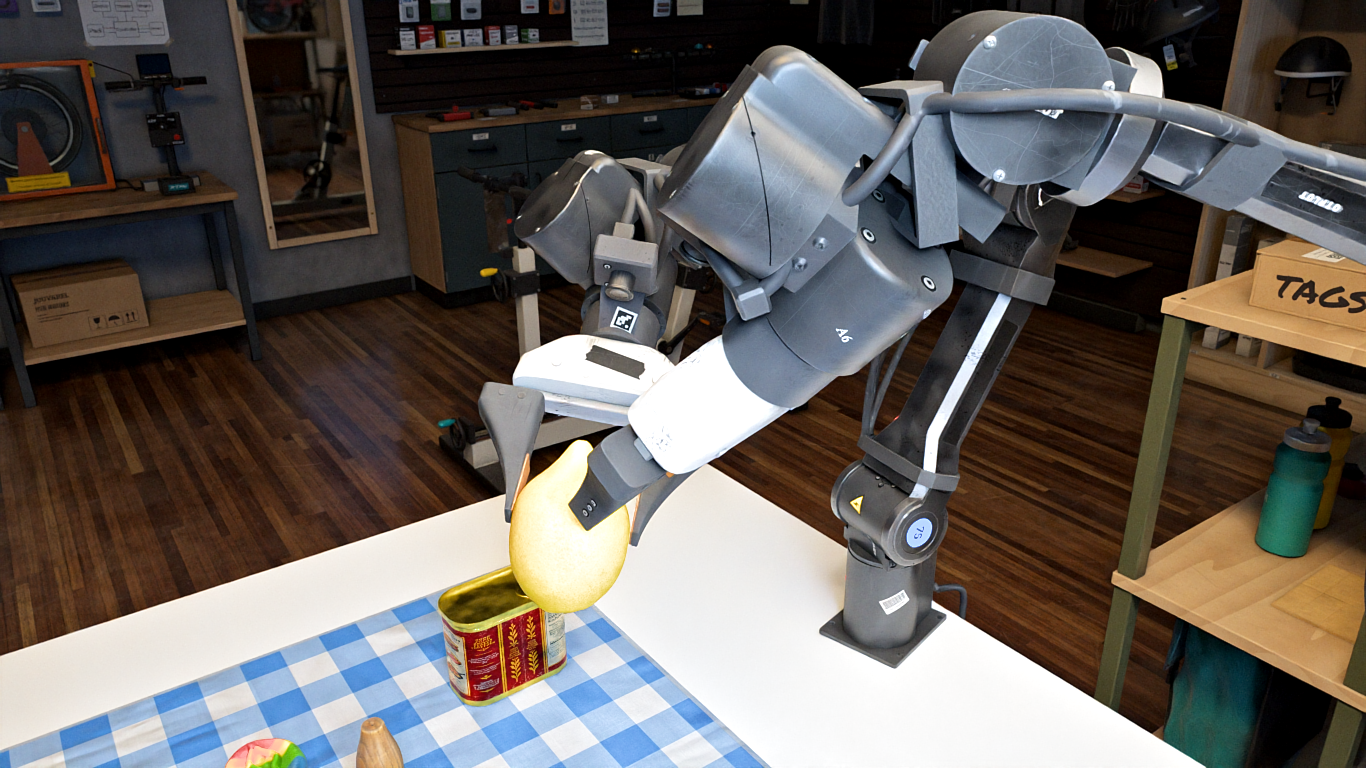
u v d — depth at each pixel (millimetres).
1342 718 1286
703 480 1155
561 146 4700
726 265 380
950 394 800
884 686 819
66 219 3522
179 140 4000
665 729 774
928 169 345
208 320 4010
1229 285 1403
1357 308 1218
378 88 4550
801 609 919
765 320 392
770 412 412
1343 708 1282
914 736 765
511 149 4559
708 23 5456
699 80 5537
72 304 3763
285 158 4415
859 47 5162
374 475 3131
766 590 948
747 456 3223
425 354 4129
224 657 864
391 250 4841
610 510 443
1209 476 3060
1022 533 2764
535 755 750
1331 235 364
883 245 359
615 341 602
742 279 379
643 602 932
